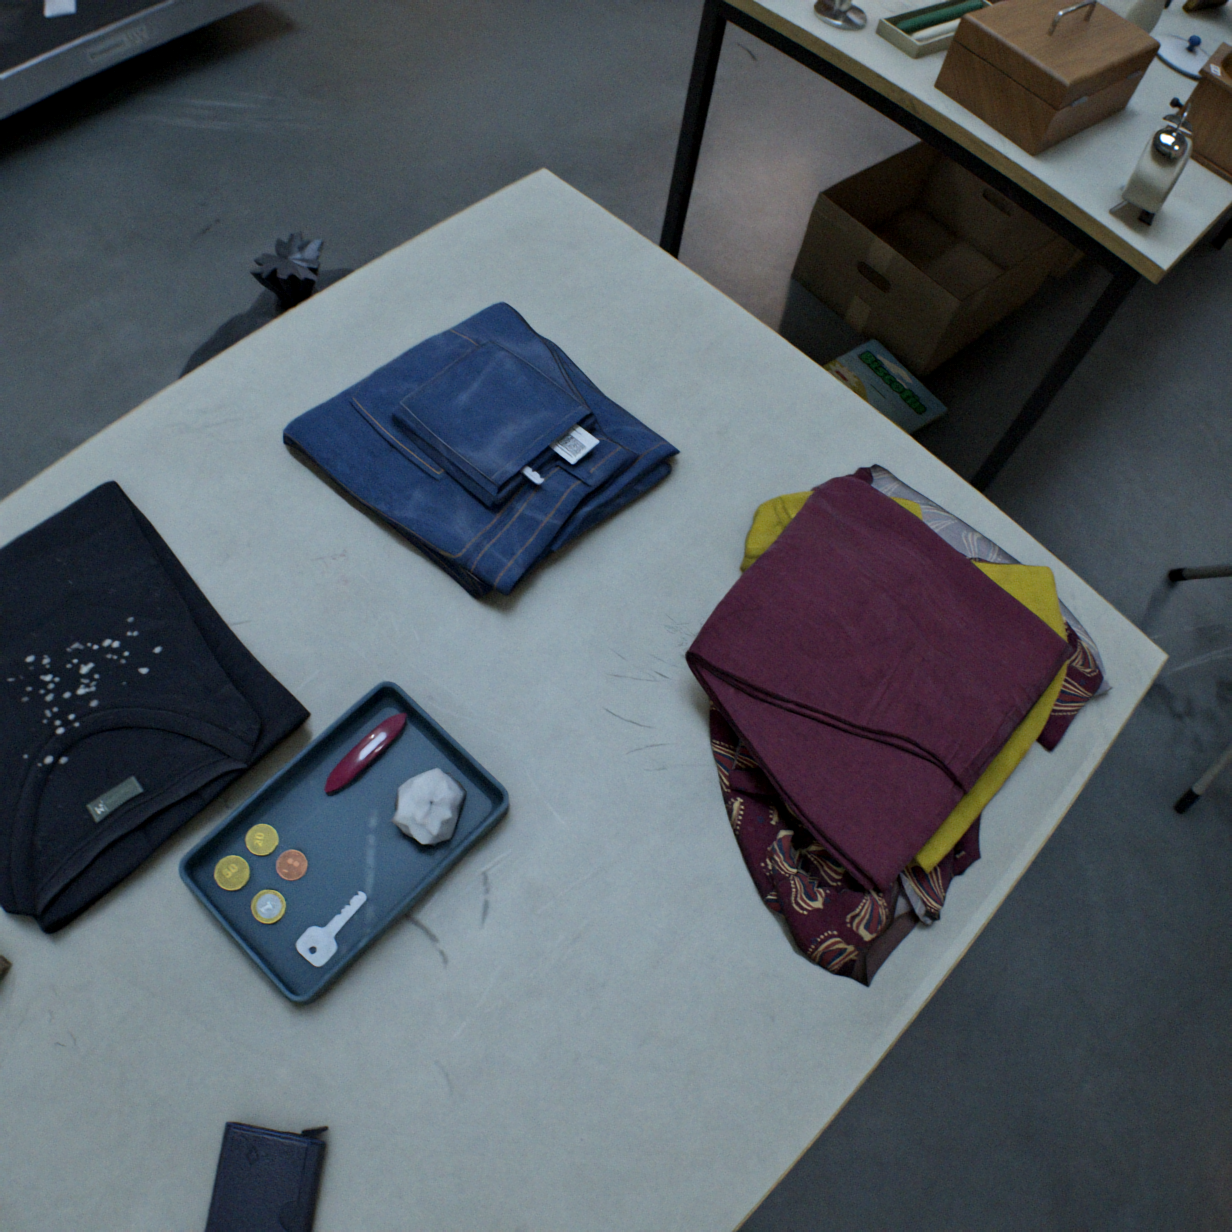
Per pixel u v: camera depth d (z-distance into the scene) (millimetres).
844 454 821
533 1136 561
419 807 623
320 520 741
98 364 1702
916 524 718
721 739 687
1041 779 702
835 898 612
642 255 909
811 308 1932
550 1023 594
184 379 792
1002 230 1995
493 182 2020
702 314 880
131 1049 556
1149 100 1190
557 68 2252
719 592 747
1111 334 2016
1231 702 1611
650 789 671
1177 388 1965
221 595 704
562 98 2191
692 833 659
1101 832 1475
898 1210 1195
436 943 609
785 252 2004
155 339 1740
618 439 774
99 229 1867
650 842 654
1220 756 1417
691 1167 561
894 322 1819
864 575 684
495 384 752
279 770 625
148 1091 546
